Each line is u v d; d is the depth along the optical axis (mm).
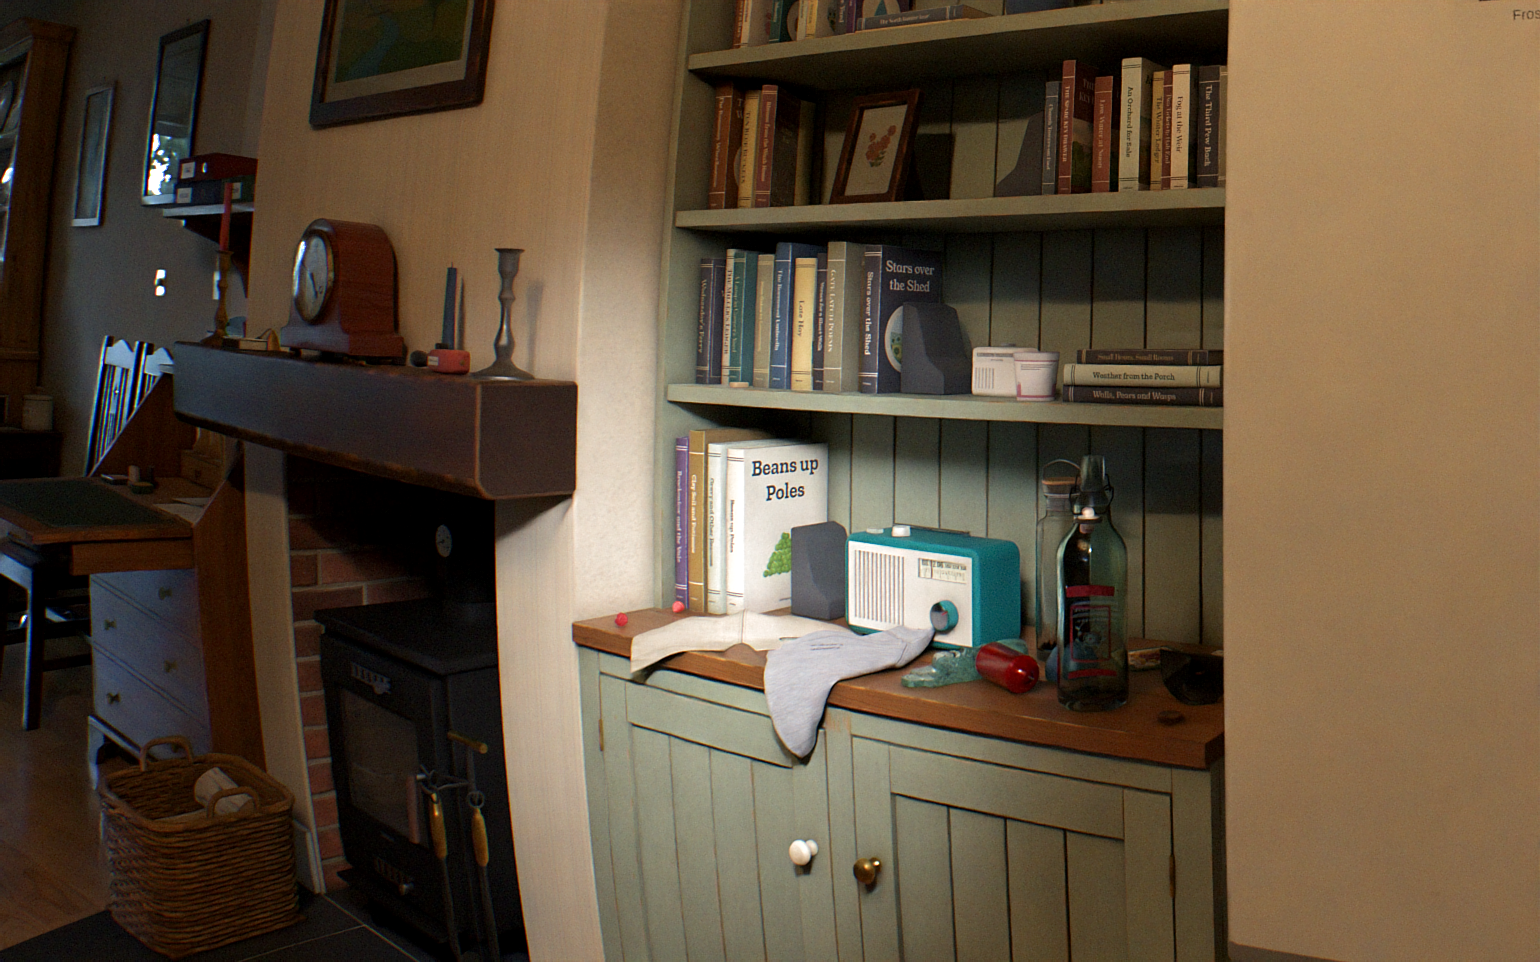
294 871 1714
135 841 1486
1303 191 1092
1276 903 1003
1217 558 1747
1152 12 1640
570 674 1624
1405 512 1022
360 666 1781
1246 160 1113
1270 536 1054
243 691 1973
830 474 1978
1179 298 1824
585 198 1732
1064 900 1339
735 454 1802
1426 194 1057
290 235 2040
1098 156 1746
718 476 1798
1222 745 1333
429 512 2296
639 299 1814
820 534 1850
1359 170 1078
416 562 2245
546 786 1618
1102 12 1664
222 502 2017
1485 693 979
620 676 1589
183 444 2503
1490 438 1009
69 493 1976
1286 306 1081
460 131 1865
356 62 2004
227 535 2016
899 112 1879
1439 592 1003
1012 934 1353
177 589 1955
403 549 2219
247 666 1998
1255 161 1110
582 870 1577
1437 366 1032
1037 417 1606
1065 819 1345
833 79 2002
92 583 2157
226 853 1564
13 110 3841
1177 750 1304
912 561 1666
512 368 1618
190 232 2979
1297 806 1011
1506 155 1040
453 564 1976
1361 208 1073
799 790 1465
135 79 3327
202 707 1885
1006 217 1694
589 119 1752
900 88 2042
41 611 2239
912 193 1929
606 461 1724
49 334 3486
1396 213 1062
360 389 1617
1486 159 1045
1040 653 1619
